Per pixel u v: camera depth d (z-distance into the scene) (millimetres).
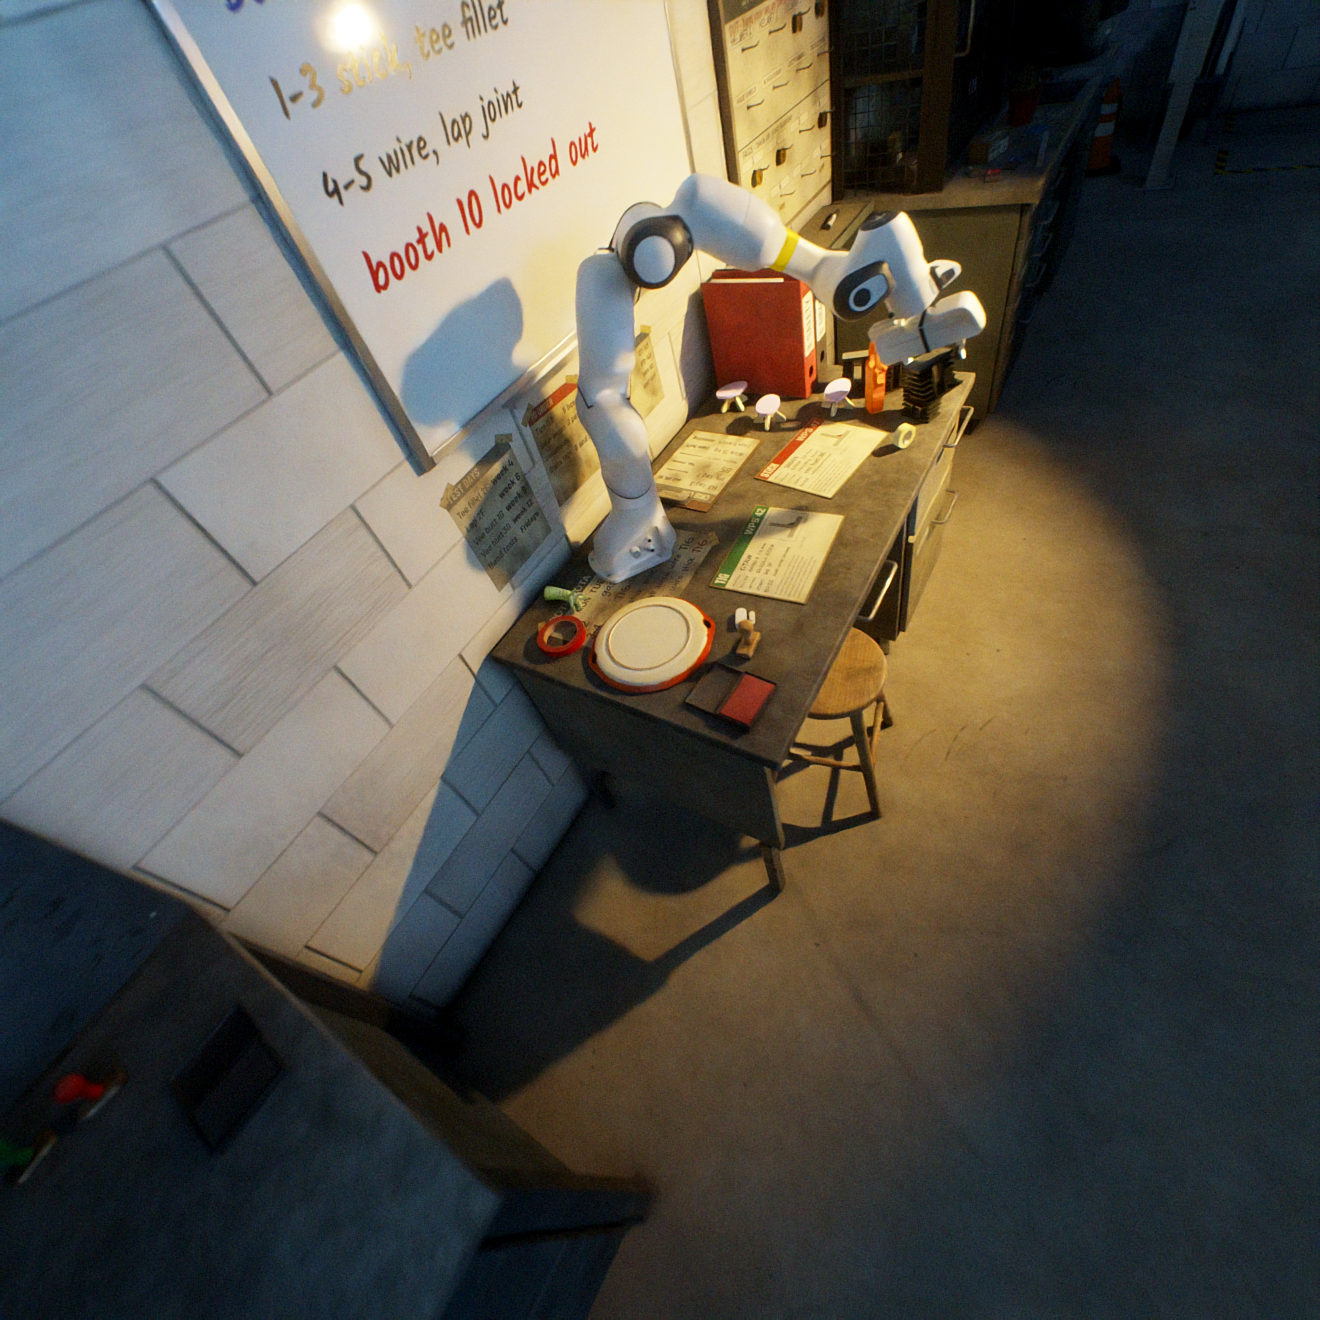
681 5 1440
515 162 1172
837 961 1570
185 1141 801
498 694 1535
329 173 919
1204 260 3210
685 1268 1280
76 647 827
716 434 1806
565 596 1479
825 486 1554
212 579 941
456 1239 678
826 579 1360
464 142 1079
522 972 1724
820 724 2006
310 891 1231
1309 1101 1232
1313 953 1373
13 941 833
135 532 848
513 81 1125
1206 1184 1193
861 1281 1214
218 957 955
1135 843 1588
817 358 1815
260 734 1065
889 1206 1271
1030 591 2150
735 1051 1498
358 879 1324
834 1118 1378
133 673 889
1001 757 1806
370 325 1027
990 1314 1151
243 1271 702
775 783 1911
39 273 711
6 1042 856
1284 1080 1258
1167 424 2516
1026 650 2009
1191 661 1861
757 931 1656
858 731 1578
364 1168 739
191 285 831
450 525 1281
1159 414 2563
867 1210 1274
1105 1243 1174
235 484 934
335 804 1226
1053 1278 1162
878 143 2550
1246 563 2030
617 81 1326
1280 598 1926
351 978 1378
